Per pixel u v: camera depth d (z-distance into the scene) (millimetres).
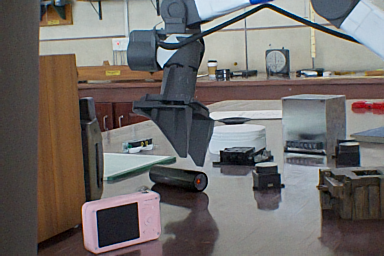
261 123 1870
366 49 4370
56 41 5413
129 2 5075
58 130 846
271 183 1065
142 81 4363
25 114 256
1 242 248
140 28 5066
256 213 920
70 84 867
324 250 748
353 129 1665
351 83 3643
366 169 913
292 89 3807
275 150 1418
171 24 1109
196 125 1146
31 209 276
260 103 2431
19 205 259
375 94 3612
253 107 2305
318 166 1224
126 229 796
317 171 1180
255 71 4608
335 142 1355
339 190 850
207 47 4852
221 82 3969
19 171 256
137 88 4242
